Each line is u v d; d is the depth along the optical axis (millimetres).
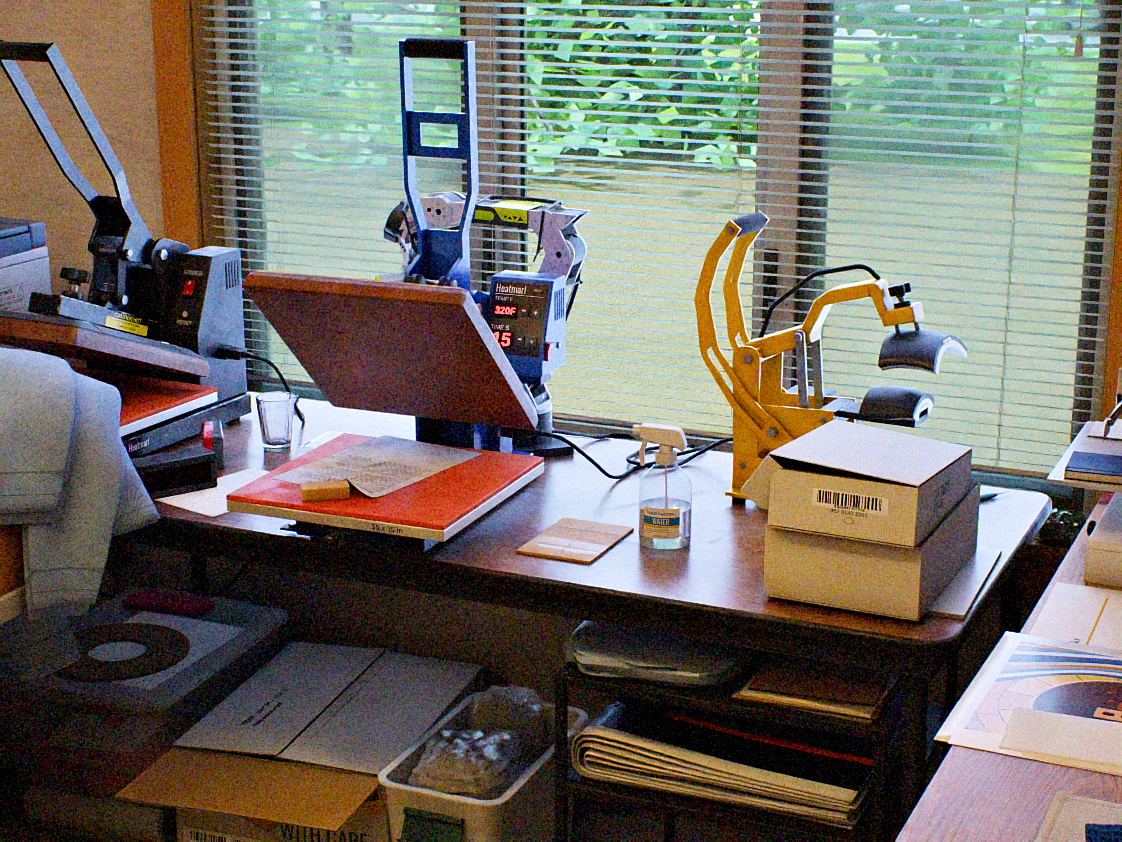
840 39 3319
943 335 3016
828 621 2689
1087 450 2560
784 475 2693
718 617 2742
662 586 2825
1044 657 2203
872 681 2855
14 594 2908
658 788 2926
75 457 2902
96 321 3452
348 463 3124
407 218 3472
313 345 3060
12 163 4136
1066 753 1958
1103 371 3309
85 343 3203
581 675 2917
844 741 2964
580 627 3038
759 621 2716
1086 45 3140
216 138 3966
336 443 3239
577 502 3211
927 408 3082
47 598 2920
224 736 3506
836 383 3472
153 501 3220
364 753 3439
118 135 3996
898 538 2632
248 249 3952
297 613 4105
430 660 3848
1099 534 2450
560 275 3199
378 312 2894
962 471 2830
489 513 3155
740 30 3370
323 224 3850
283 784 3332
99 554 2949
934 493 2691
